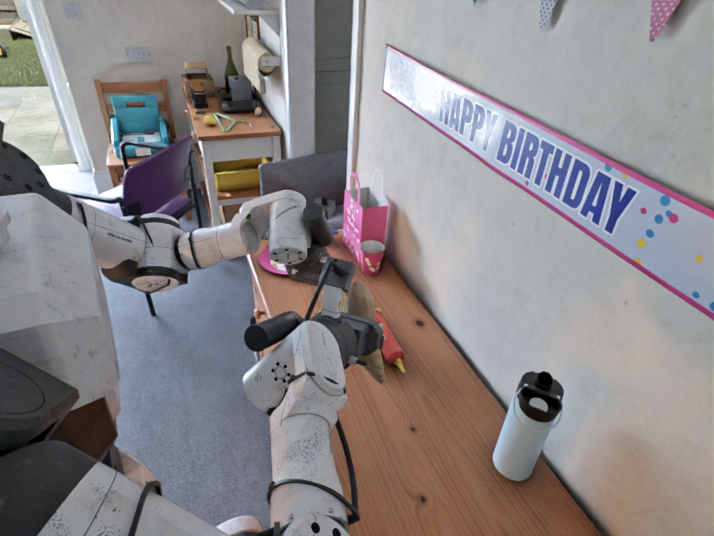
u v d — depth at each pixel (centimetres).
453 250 114.9
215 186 268.2
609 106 68.4
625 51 64.9
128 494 33.7
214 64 331.4
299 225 79.8
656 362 68.3
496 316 102.7
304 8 218.9
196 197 265.4
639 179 64.7
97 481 33.0
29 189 62.4
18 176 62.1
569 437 87.9
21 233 48.8
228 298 261.7
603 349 76.8
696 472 65.8
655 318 67.2
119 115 312.4
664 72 60.5
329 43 295.6
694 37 56.8
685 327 63.4
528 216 87.9
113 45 305.4
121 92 314.4
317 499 43.2
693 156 58.9
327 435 50.5
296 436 48.5
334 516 42.9
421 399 103.3
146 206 224.2
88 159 387.3
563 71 75.1
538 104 81.1
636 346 70.9
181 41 317.1
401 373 109.3
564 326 84.0
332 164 250.9
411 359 113.2
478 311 109.1
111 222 77.3
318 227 80.6
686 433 66.1
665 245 63.3
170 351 226.8
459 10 97.4
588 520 83.5
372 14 135.5
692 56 57.3
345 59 303.7
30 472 31.1
